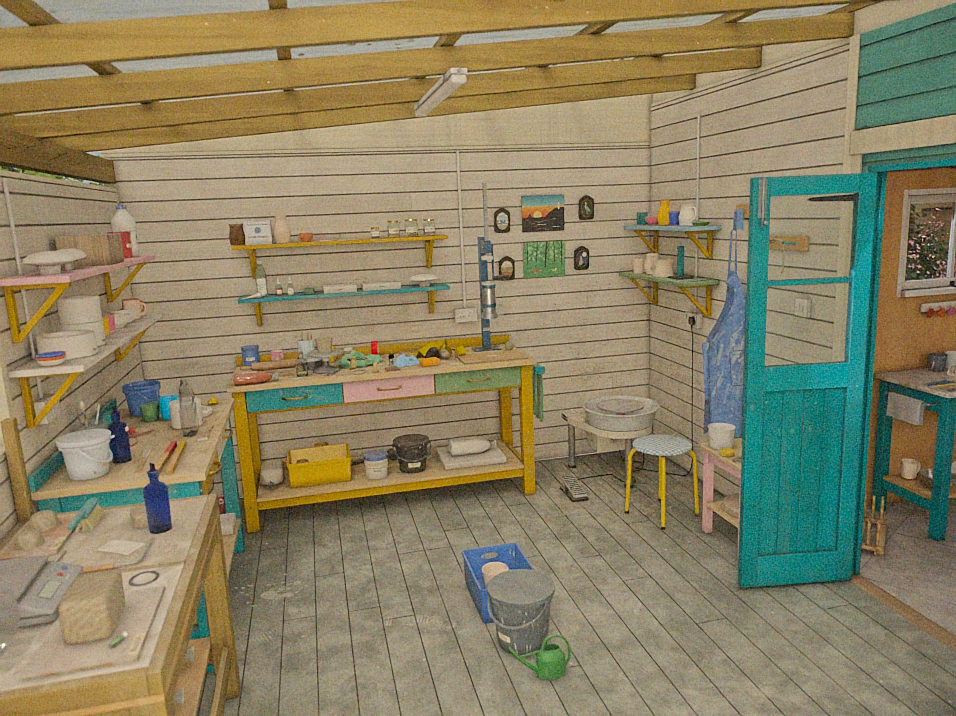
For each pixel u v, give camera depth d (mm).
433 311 4788
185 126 3747
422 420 4945
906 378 3894
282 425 4723
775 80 3622
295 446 4769
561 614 3222
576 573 3577
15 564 1976
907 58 2836
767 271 3067
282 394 4103
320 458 4615
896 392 3934
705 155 4306
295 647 3059
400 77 2711
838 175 3006
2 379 2472
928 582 3358
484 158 4716
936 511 3731
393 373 4203
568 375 5143
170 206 4322
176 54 1933
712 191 4267
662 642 2985
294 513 4452
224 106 3176
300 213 4506
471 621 3197
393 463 4680
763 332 3119
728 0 2267
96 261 3080
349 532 4151
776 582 3362
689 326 4667
